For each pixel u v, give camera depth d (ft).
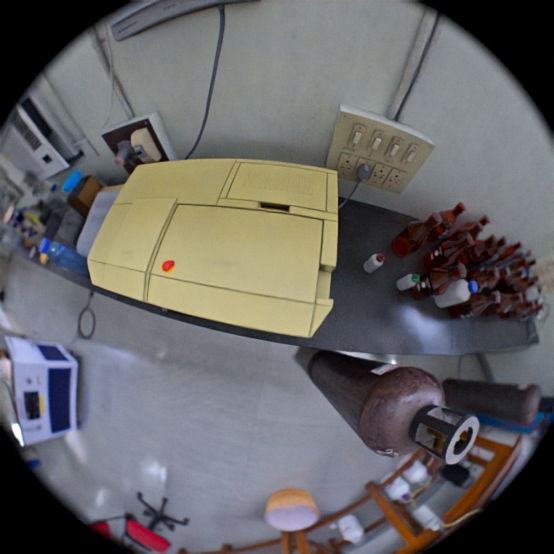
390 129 0.976
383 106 0.936
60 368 2.559
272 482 2.884
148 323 4.100
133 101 0.978
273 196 1.212
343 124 1.069
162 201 1.202
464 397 2.502
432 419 0.737
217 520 2.230
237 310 1.017
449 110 0.680
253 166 1.309
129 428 3.147
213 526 2.090
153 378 3.682
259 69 0.846
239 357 3.921
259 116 1.281
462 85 0.418
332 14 0.339
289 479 2.916
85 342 3.818
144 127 1.171
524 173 0.593
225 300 1.020
